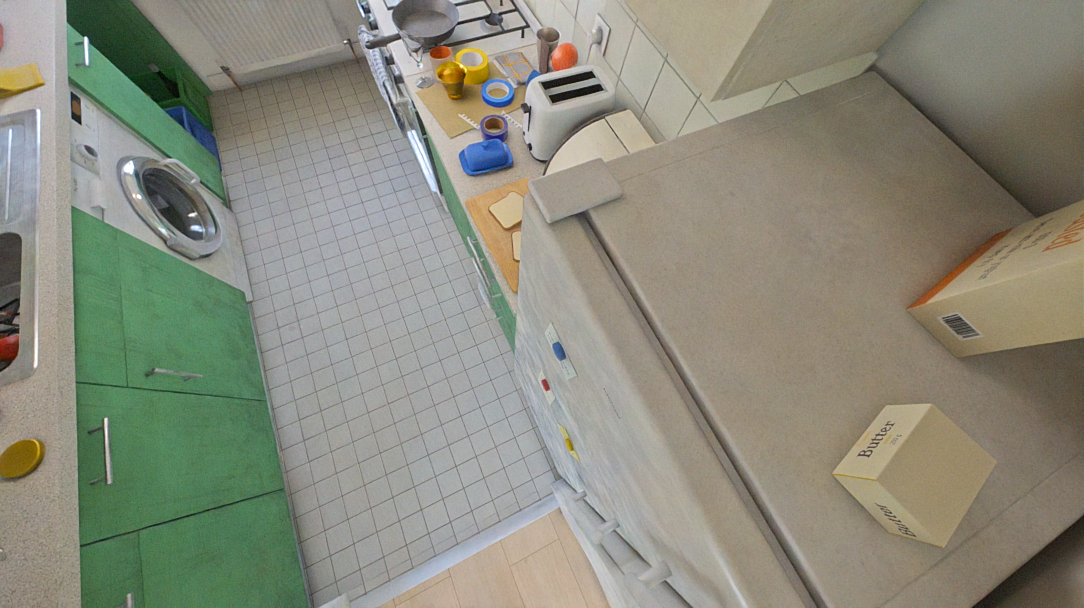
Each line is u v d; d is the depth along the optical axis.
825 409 0.330
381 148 2.223
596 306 0.359
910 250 0.400
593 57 1.125
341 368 1.723
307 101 2.330
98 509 0.804
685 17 0.437
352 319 1.815
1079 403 0.345
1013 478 0.316
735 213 0.406
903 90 0.505
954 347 0.352
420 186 2.135
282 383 1.683
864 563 0.286
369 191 2.102
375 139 2.246
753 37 0.378
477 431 1.655
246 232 1.961
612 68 1.060
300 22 2.115
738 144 0.445
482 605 1.419
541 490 1.579
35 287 0.879
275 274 1.880
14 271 1.024
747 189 0.419
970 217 0.422
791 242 0.395
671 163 0.428
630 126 0.941
